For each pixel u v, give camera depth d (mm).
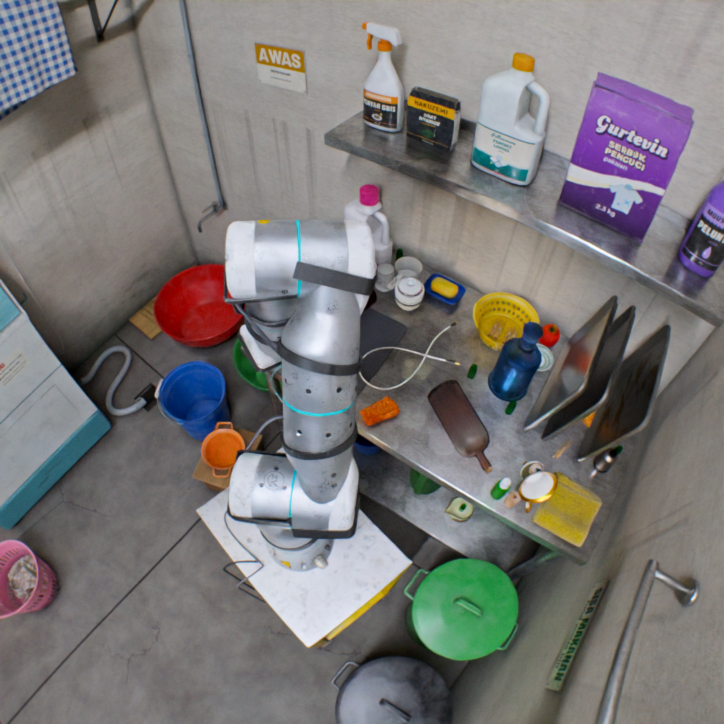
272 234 560
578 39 786
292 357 593
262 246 553
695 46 646
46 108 1523
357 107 1299
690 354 1062
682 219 870
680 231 877
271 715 1270
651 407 855
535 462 1034
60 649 1381
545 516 969
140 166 2079
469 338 1352
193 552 1691
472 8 888
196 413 2106
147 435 2035
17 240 1689
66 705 1267
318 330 588
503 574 1198
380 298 1462
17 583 1453
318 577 969
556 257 1197
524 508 1019
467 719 977
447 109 981
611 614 697
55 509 1774
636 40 707
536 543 1654
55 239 1860
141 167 2086
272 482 703
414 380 1270
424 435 1164
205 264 2464
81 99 1637
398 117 1087
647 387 962
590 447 1073
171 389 1960
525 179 951
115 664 1362
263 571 979
